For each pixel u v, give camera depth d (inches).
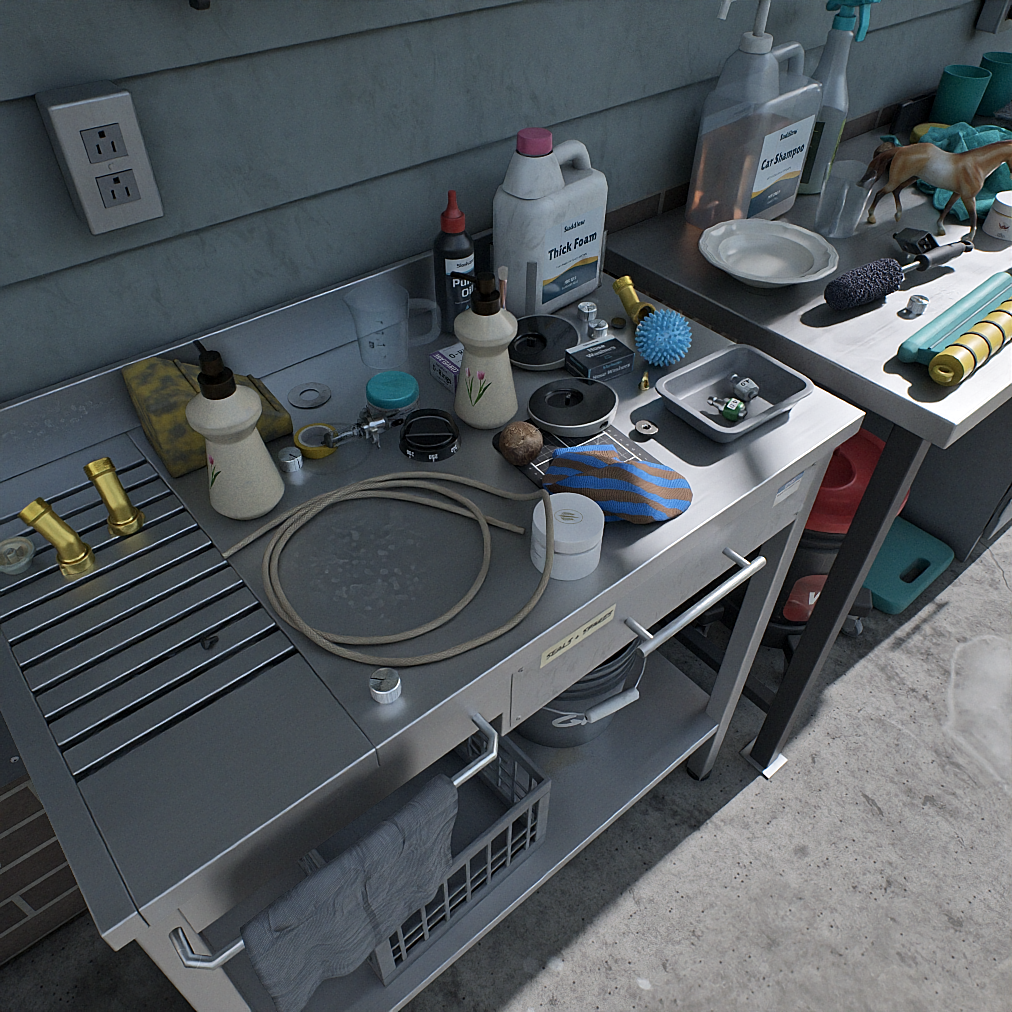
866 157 60.05
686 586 35.91
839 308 43.39
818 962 51.70
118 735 25.21
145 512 32.31
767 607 46.75
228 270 35.80
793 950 52.20
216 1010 28.98
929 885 55.24
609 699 48.78
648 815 58.59
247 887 24.62
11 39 26.37
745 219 48.67
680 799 59.50
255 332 37.40
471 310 33.21
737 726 63.90
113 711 25.81
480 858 48.09
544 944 52.31
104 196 28.82
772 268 46.86
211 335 36.03
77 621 28.37
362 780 25.64
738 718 64.42
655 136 48.95
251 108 32.66
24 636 28.05
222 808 23.53
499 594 29.41
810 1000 50.15
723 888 54.94
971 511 73.76
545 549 29.29
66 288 31.89
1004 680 67.26
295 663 27.19
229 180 33.49
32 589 29.39
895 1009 49.85
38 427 33.19
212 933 45.25
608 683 48.73
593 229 41.99
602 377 38.74
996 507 71.76
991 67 64.48
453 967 51.28
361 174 37.20
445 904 42.81
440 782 26.37
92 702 26.04
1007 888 55.15
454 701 26.60
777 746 58.95
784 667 66.38
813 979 51.00
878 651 69.24
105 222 29.35
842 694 66.11
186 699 26.16
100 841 22.80
